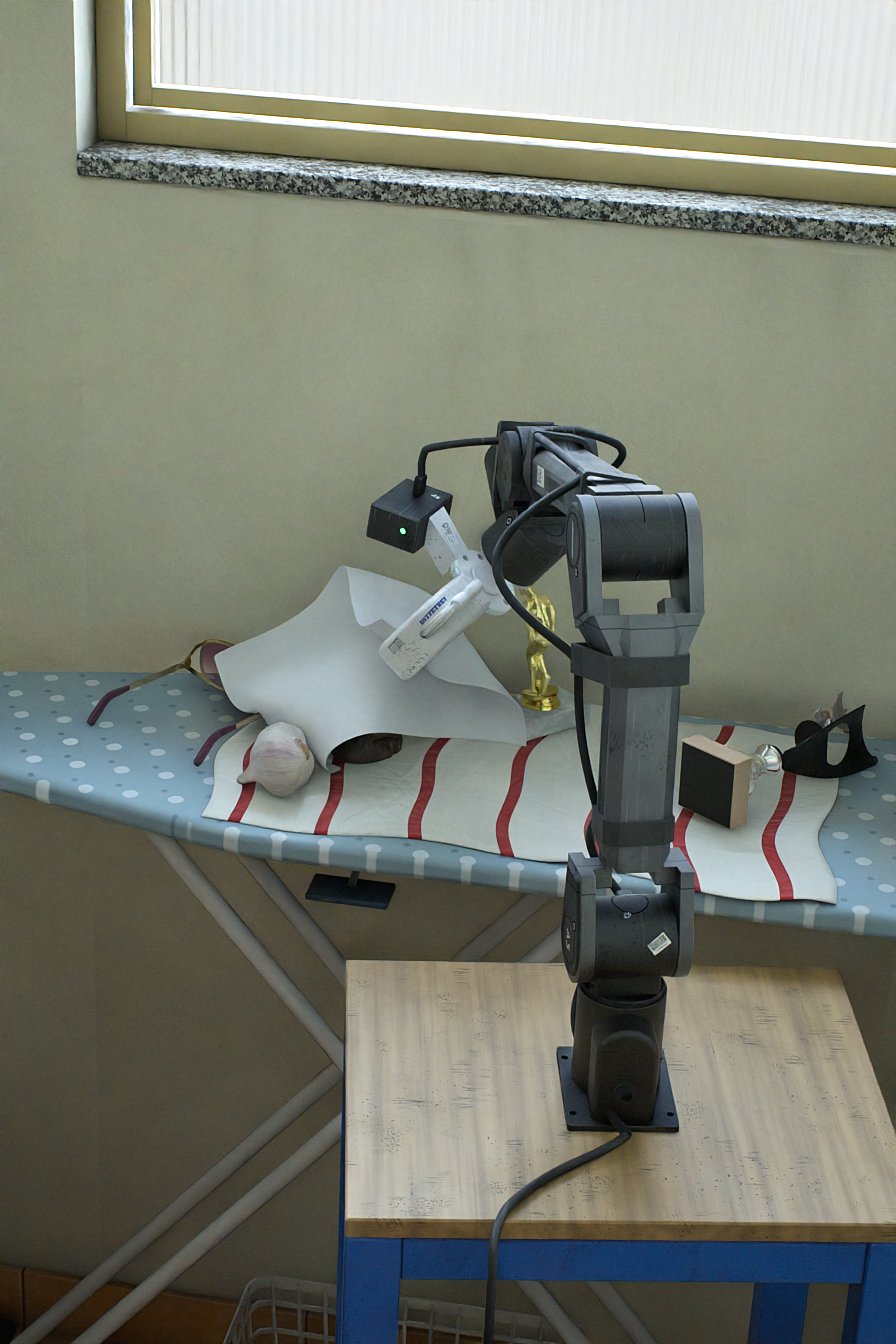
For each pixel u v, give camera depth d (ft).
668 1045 5.938
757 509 7.075
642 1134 5.596
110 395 7.289
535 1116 5.642
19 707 7.085
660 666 5.308
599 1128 5.594
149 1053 8.256
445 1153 5.495
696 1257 5.353
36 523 7.509
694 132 6.877
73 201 7.060
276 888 7.296
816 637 7.206
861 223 6.661
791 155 6.856
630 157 6.902
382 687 6.770
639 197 6.801
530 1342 8.195
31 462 7.427
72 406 7.326
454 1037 5.928
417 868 6.392
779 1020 6.063
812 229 6.690
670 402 6.989
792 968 6.293
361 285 7.010
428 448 6.545
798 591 7.157
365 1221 5.266
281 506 7.339
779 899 6.241
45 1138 8.485
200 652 7.256
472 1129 5.584
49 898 8.070
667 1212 5.334
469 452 7.161
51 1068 8.356
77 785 6.658
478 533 7.261
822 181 6.834
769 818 6.654
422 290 6.983
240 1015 8.126
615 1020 5.566
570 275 6.888
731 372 6.921
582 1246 5.327
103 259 7.117
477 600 6.474
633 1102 5.592
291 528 7.363
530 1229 5.294
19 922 8.131
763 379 6.913
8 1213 8.652
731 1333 8.305
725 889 6.282
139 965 8.116
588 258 6.859
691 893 5.520
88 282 7.154
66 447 7.385
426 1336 8.507
